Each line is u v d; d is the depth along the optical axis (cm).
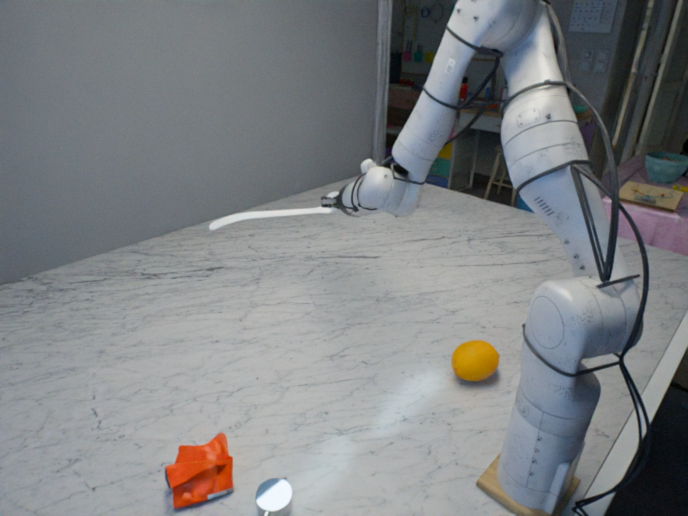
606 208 168.4
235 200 158.5
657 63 426.9
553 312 48.7
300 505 62.6
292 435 73.5
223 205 155.7
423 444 72.0
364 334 97.7
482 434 73.7
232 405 79.2
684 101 465.7
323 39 162.0
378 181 75.3
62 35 106.8
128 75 120.4
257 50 145.0
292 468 67.9
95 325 99.9
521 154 54.2
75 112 114.4
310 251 133.3
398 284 116.6
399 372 87.0
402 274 121.2
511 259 129.3
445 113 66.8
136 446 71.2
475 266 125.4
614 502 140.0
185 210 146.1
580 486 65.0
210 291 113.1
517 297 111.2
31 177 112.2
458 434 73.7
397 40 444.6
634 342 48.8
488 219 155.9
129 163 128.5
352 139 189.8
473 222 153.5
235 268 123.8
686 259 129.8
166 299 109.7
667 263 127.5
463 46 60.5
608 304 47.3
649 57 320.8
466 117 350.1
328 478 66.4
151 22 119.9
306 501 63.1
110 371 86.7
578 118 316.5
